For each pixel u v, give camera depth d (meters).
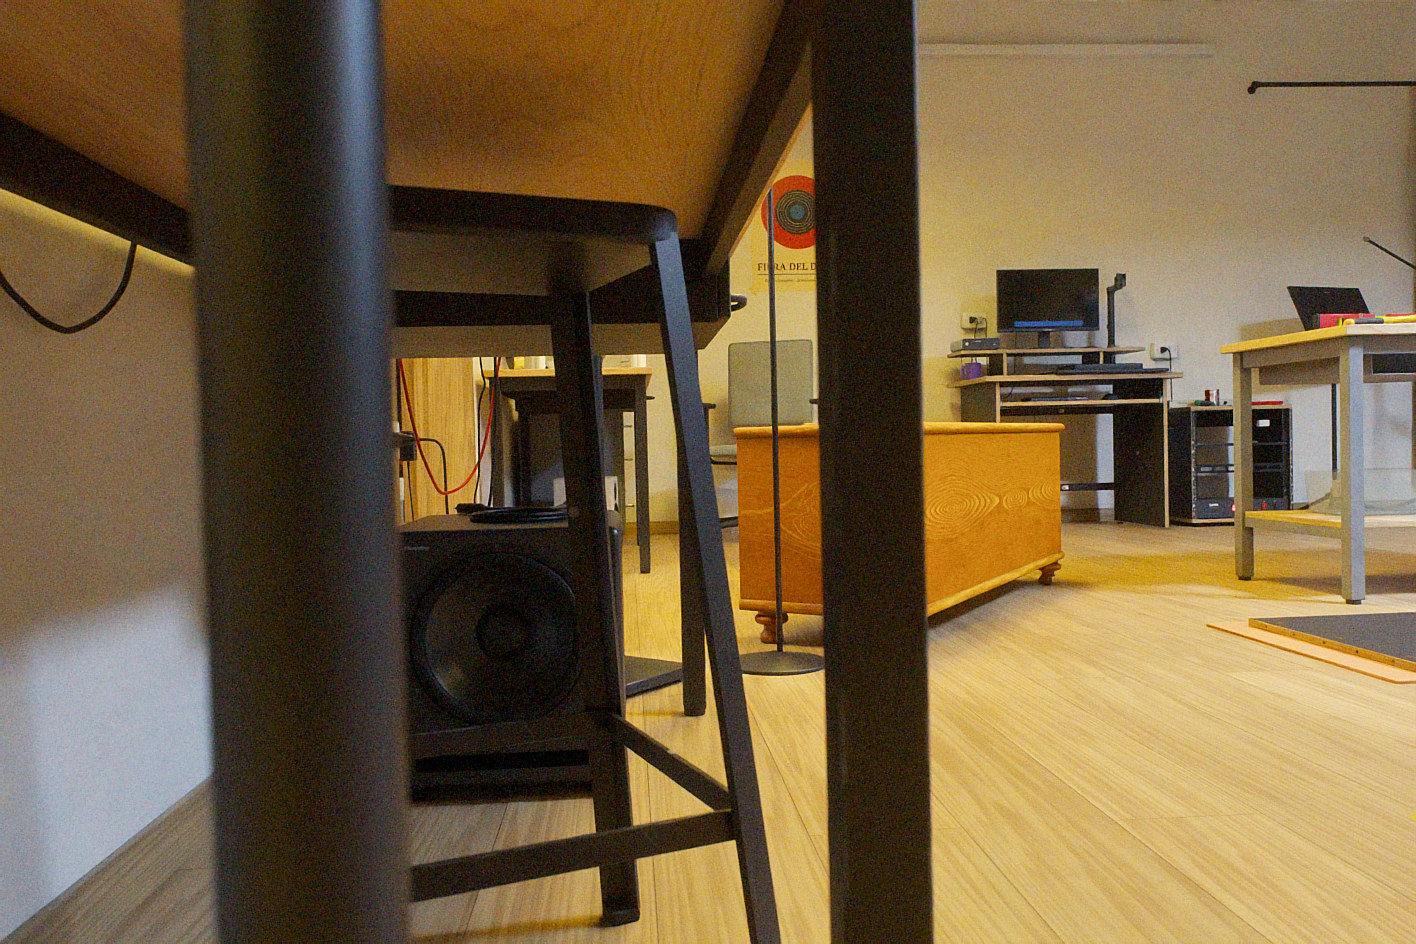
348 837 0.192
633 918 1.077
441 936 1.058
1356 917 1.056
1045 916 1.070
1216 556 4.084
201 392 0.192
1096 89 5.810
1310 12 5.890
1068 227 5.815
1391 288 5.959
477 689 1.461
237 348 0.186
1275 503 5.381
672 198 1.123
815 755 1.630
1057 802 1.399
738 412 5.324
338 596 0.190
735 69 0.740
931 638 2.554
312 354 0.188
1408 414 5.983
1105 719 1.798
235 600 0.188
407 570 1.430
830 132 0.456
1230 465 5.359
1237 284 5.893
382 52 0.203
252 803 0.188
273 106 0.185
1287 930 1.032
